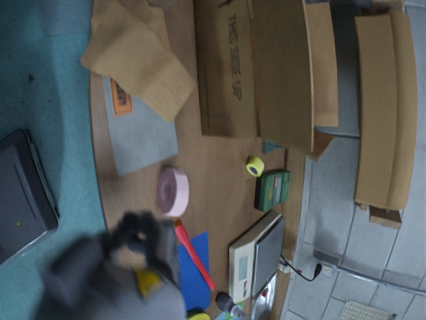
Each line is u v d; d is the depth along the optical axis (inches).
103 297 1.99
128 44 7.89
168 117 11.93
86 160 35.62
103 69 7.87
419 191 11.88
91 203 37.11
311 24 12.77
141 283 2.54
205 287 17.29
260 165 18.76
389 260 15.21
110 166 9.88
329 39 12.25
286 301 30.59
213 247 17.44
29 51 21.47
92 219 37.39
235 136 12.11
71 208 33.33
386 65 10.50
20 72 20.81
